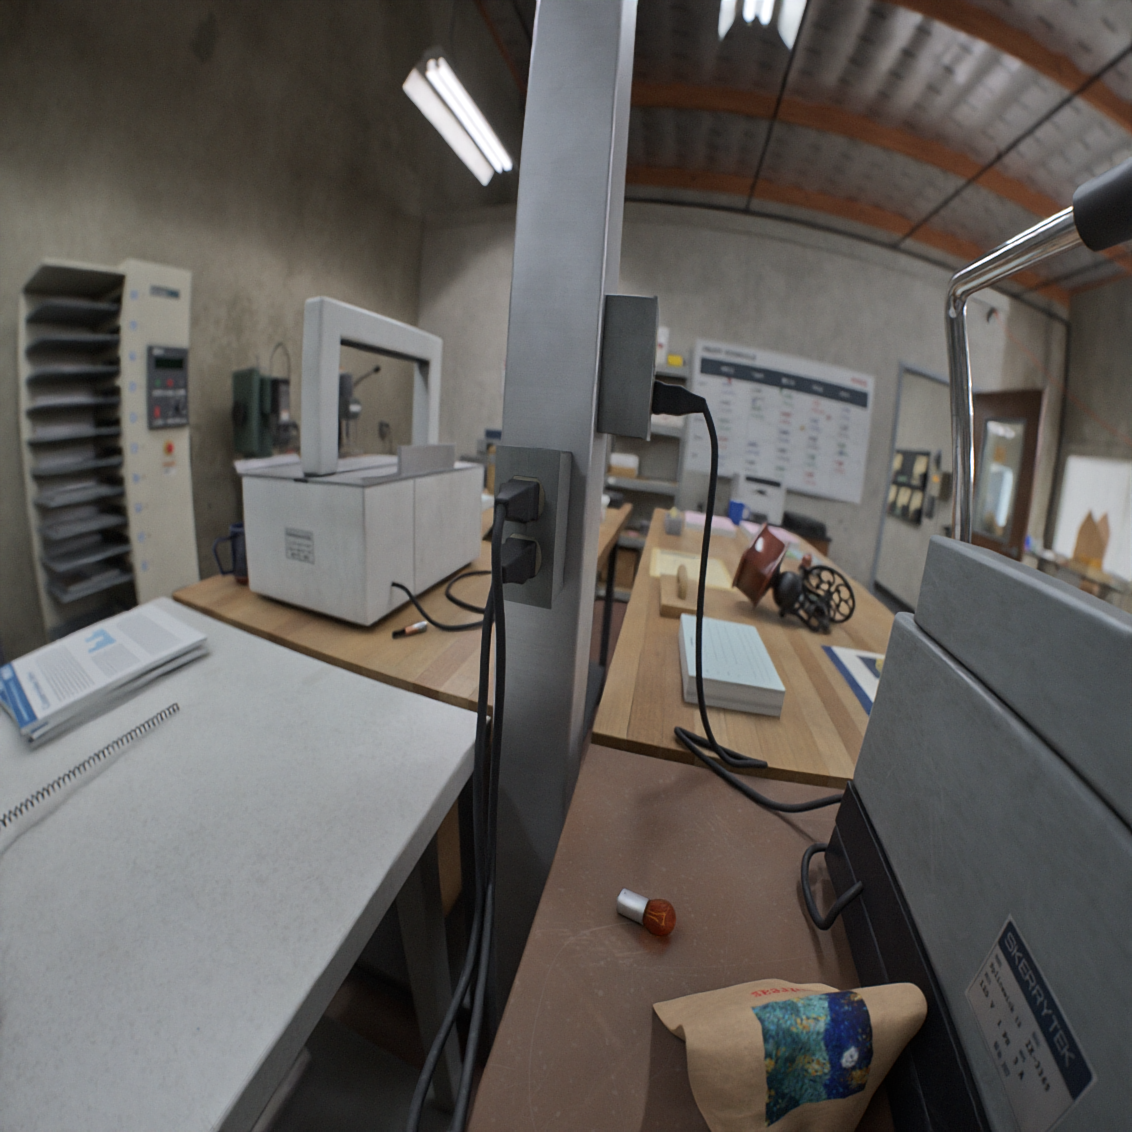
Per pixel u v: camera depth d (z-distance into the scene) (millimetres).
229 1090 140
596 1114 177
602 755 466
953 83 3155
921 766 213
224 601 675
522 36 4442
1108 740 88
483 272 4038
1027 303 5880
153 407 1383
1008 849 129
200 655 507
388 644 631
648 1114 177
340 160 2725
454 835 1017
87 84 868
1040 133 2970
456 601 803
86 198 1083
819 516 3810
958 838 166
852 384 3474
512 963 554
